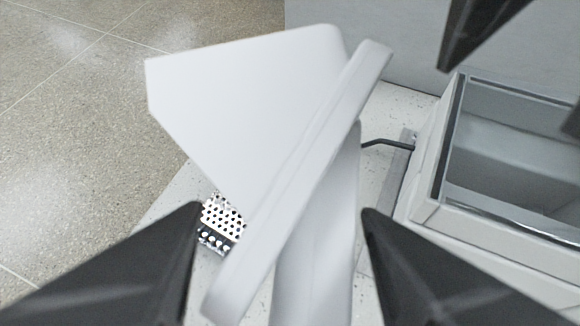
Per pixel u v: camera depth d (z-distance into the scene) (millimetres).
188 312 254
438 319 57
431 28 328
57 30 1698
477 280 67
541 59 306
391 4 326
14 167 1211
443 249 79
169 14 1786
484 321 55
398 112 376
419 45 347
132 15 1779
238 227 275
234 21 1750
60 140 1284
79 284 55
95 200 1134
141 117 1355
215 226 264
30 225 1081
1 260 1014
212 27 1718
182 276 69
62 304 50
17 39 1653
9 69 1523
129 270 60
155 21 1747
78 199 1136
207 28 1713
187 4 1843
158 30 1701
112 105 1394
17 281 978
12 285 972
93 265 60
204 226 275
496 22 88
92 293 53
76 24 1729
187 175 326
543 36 291
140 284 56
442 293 62
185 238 73
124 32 1690
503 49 314
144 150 1258
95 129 1317
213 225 264
